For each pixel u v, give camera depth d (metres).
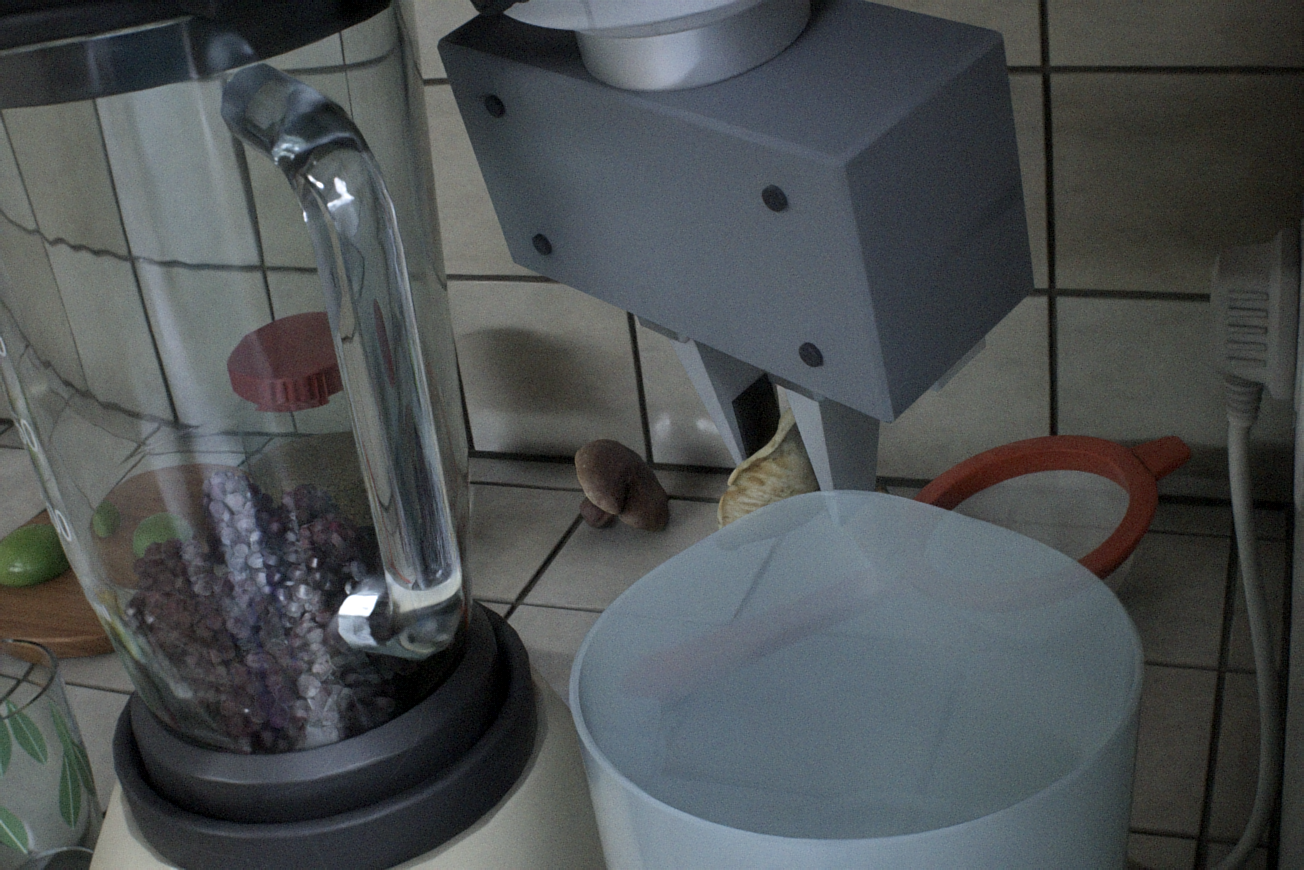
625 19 0.331
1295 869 0.412
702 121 0.350
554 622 0.778
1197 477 0.795
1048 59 0.732
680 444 0.894
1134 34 0.709
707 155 0.355
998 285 0.379
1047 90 0.739
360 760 0.439
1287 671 0.700
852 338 0.357
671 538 0.836
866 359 0.358
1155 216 0.744
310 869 0.439
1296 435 0.450
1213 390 0.772
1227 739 0.637
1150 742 0.642
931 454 0.842
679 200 0.374
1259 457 0.778
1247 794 0.606
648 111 0.361
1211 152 0.721
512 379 0.914
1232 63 0.699
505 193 0.433
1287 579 0.734
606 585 0.803
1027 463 0.747
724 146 0.348
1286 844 0.505
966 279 0.369
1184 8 0.696
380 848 0.441
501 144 0.418
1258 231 0.729
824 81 0.348
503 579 0.819
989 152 0.358
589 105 0.377
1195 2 0.693
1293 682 0.591
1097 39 0.716
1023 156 0.753
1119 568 0.679
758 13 0.353
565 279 0.438
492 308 0.897
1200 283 0.750
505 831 0.460
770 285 0.368
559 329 0.888
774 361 0.387
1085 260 0.766
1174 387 0.778
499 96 0.404
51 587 0.842
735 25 0.351
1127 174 0.739
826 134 0.332
